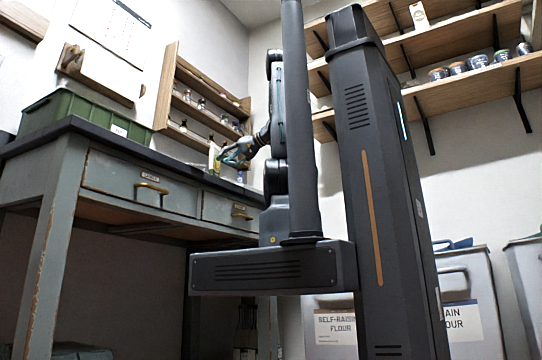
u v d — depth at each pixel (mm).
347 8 827
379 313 509
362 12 823
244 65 2731
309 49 2355
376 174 610
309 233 563
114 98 1537
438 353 501
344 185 651
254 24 2910
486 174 1620
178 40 1934
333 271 507
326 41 2285
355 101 694
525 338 1256
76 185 808
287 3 825
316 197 607
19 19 1190
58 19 1392
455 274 1111
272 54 1046
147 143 1230
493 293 1032
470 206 1598
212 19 2497
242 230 1363
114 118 1133
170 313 1475
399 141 670
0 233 944
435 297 583
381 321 503
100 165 885
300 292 521
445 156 1759
